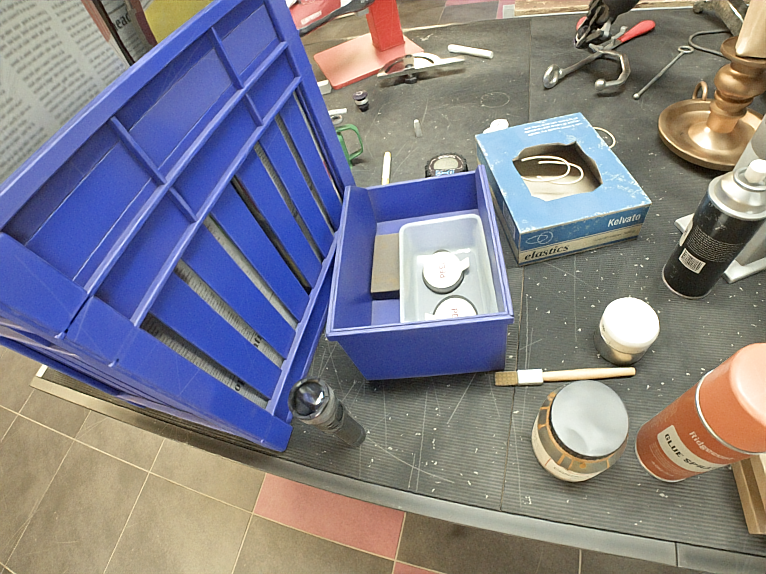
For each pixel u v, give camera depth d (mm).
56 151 190
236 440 476
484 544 977
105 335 228
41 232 194
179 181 286
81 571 1136
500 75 835
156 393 285
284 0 370
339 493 415
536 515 361
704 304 440
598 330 428
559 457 322
